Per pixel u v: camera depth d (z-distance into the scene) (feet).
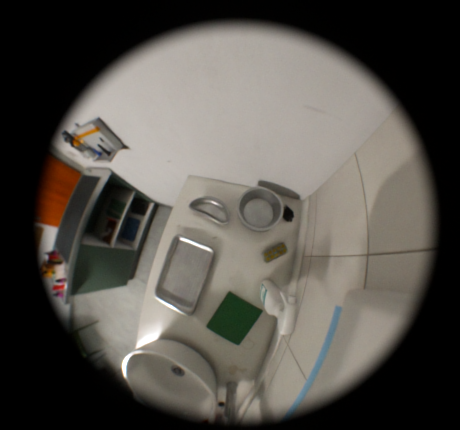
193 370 0.756
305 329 0.753
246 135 0.937
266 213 1.523
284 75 0.421
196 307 1.324
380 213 0.441
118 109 0.724
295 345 0.759
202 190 1.764
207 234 1.579
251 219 1.508
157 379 0.885
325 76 0.343
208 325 1.219
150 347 0.845
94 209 3.047
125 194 3.444
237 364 1.081
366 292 0.218
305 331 0.741
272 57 0.344
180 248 1.536
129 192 3.453
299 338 0.763
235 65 0.423
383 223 0.414
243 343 1.175
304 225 1.409
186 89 0.599
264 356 1.105
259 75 0.458
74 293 1.629
